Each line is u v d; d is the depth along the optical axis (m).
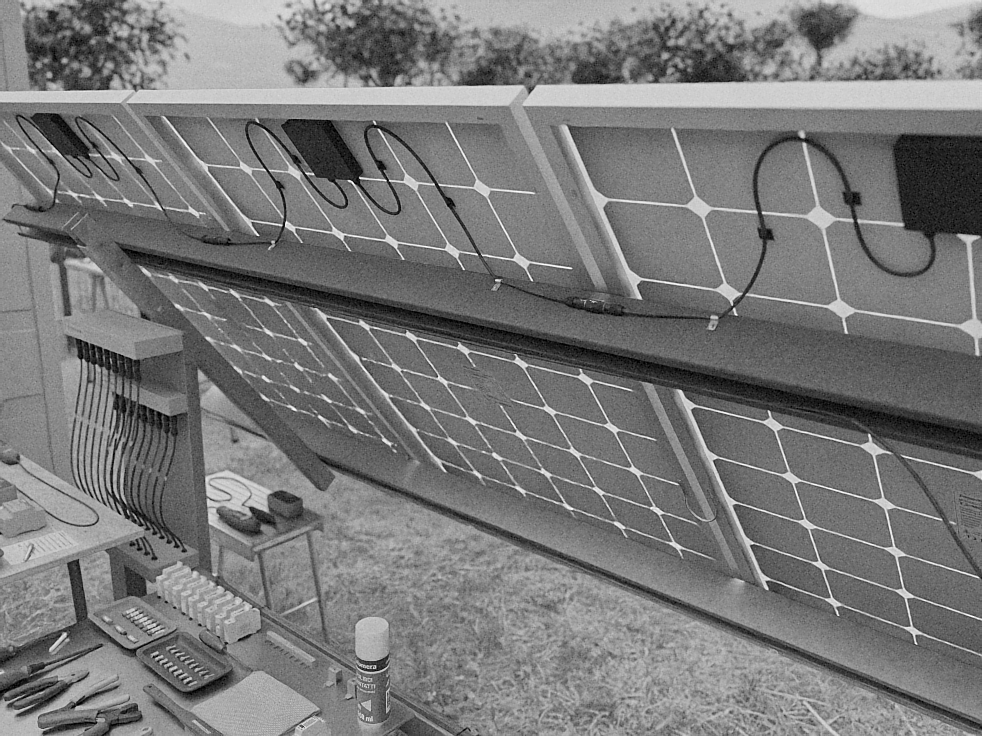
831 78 45.481
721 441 1.621
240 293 2.442
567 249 1.336
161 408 2.281
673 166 1.132
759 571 1.989
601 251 1.293
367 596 3.550
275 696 1.791
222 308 2.637
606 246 1.316
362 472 2.694
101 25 37.395
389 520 4.175
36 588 3.524
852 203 1.006
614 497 2.115
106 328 2.278
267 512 3.053
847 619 1.831
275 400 3.141
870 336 1.179
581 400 1.804
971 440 1.055
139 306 2.335
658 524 2.097
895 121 0.859
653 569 2.083
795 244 1.122
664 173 1.151
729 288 1.262
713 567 2.120
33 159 2.514
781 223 1.106
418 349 2.062
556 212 1.278
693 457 1.643
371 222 1.698
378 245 1.758
